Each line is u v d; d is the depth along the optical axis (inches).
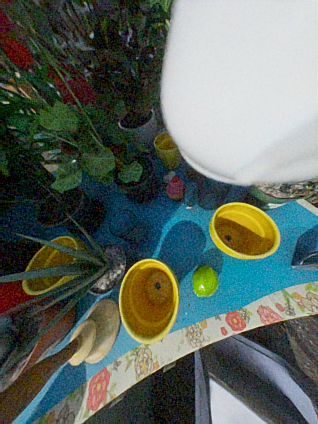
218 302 10.00
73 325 11.28
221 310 9.78
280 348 28.18
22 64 5.14
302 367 27.23
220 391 12.86
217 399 12.75
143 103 14.52
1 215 19.58
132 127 15.91
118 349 10.00
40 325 9.20
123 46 11.80
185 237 12.81
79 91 8.04
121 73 11.82
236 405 12.54
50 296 12.65
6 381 8.38
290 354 27.82
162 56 22.46
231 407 12.54
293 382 23.05
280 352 26.08
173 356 9.33
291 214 12.08
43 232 16.70
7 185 15.19
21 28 8.86
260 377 23.45
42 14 10.87
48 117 6.79
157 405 27.56
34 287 9.91
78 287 5.88
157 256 12.44
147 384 26.00
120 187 12.32
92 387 9.65
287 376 23.27
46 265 11.40
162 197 15.77
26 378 6.31
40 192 17.02
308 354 27.68
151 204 15.58
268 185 10.67
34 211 18.89
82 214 12.84
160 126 75.85
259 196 10.90
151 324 8.07
